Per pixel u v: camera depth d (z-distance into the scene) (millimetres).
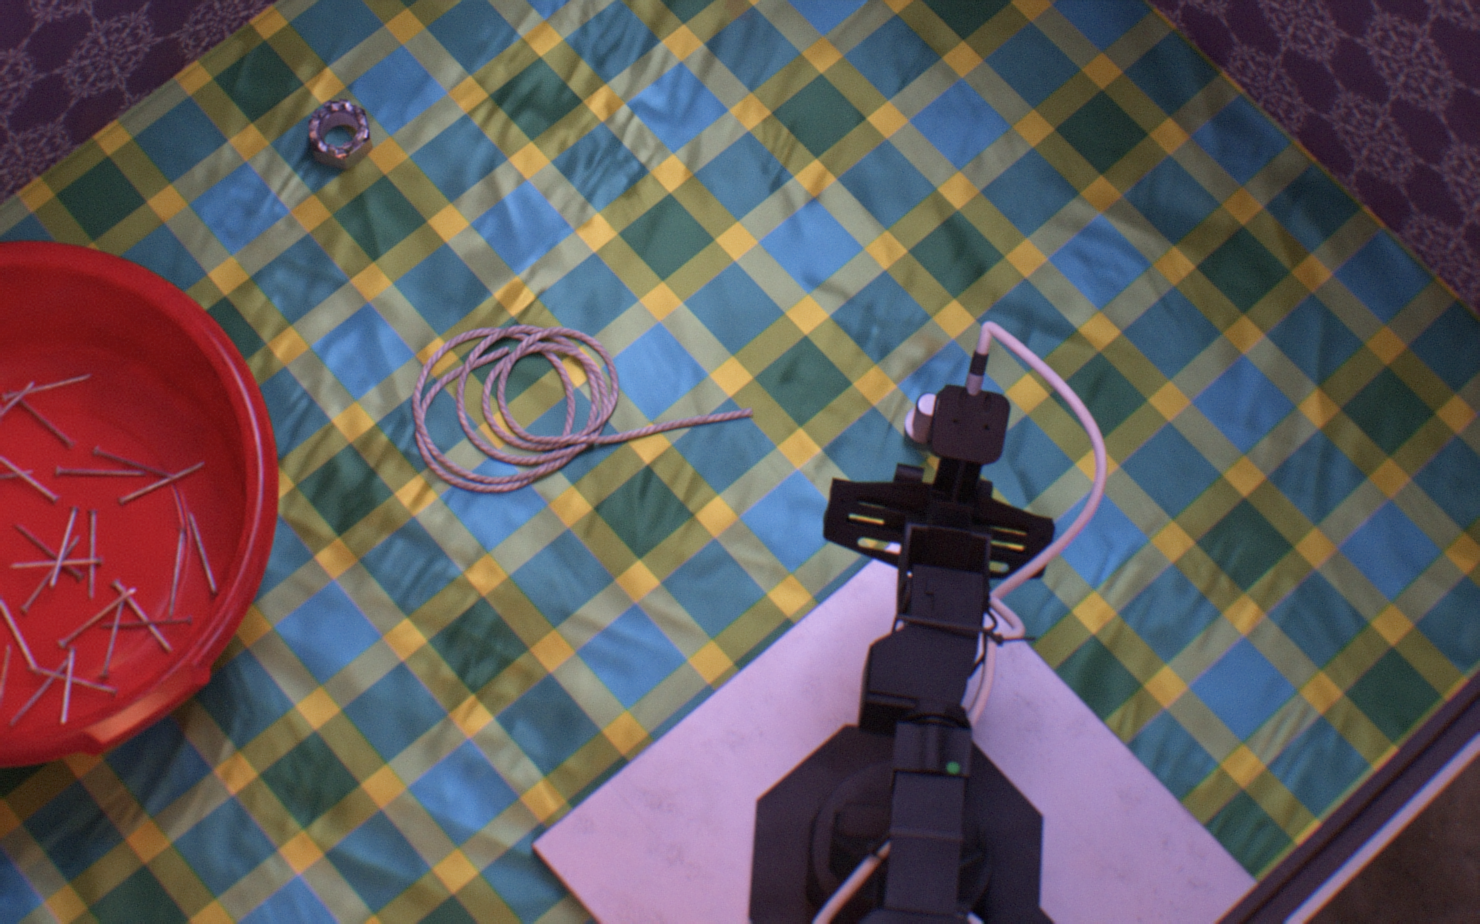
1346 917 2710
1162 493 2018
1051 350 2074
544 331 2078
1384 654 1954
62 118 2121
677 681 1960
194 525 2014
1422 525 2000
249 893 1891
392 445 2049
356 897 1889
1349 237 2111
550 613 1986
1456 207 2004
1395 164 2041
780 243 2120
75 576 2000
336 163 2150
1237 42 2131
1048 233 2119
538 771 1930
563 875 1878
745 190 2142
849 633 1957
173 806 1921
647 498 2026
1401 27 1910
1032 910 1806
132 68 2142
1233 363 2065
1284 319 2081
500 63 2198
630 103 2179
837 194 2139
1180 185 2136
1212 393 2054
